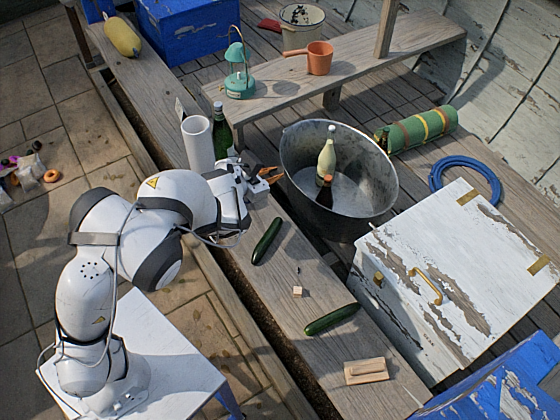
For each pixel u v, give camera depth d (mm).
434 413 712
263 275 1329
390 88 2148
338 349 1190
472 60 1997
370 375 1117
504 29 1835
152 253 666
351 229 1473
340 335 1215
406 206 1699
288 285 1309
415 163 1838
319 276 1328
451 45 2093
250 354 2020
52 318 2113
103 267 676
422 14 2069
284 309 1262
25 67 3437
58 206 2540
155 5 2064
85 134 2916
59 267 2288
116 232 664
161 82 1904
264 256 1369
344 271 1789
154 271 663
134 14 2620
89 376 792
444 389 1401
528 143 1876
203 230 877
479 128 2040
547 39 1675
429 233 1252
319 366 1162
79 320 689
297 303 1274
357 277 1363
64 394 1110
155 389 1128
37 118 3028
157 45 2227
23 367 1949
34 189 2619
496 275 1167
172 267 687
